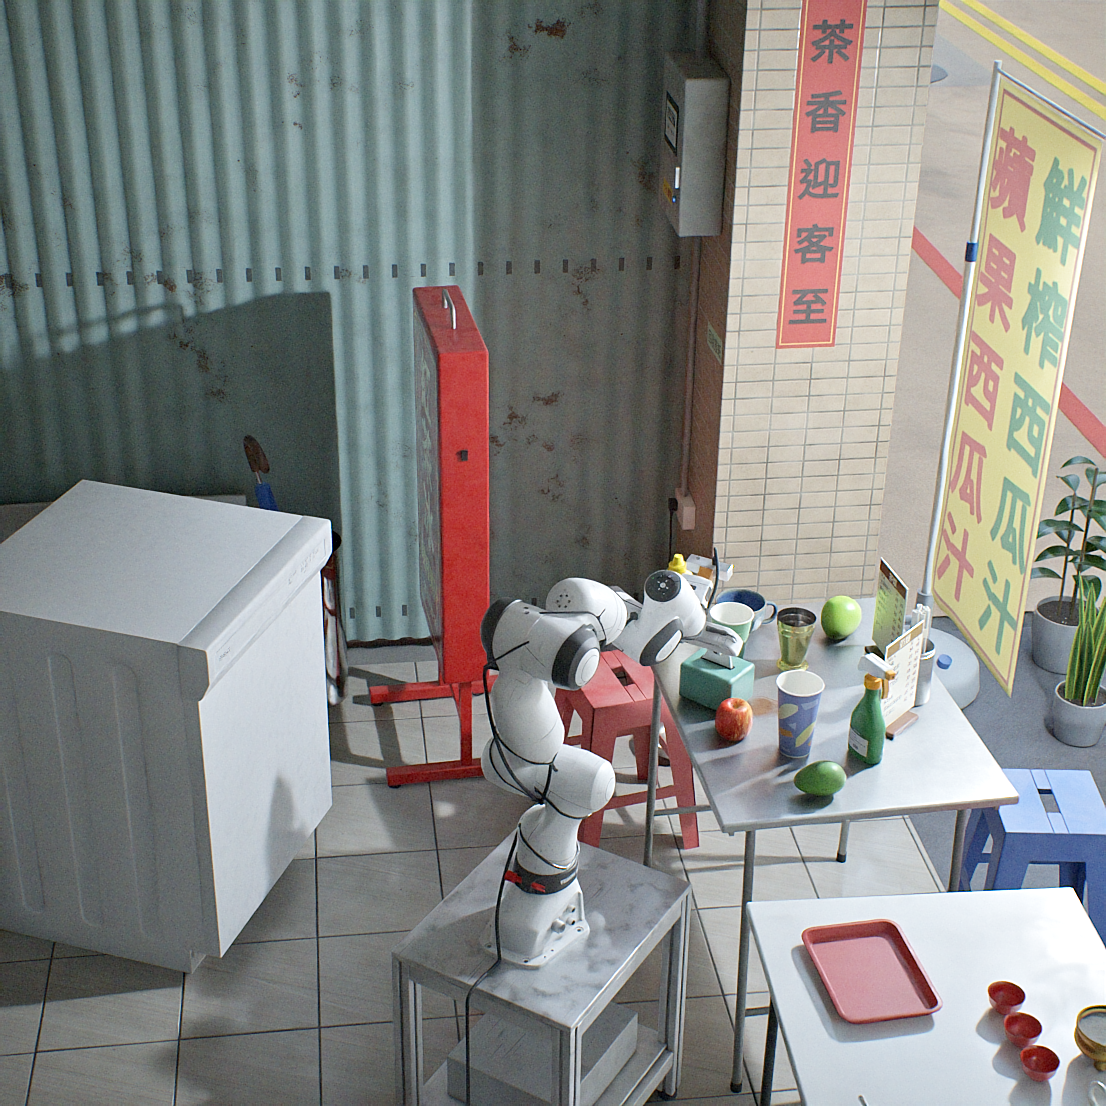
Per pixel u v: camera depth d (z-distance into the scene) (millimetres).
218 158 4675
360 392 5016
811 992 3099
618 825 4699
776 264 4465
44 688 3929
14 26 4465
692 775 4537
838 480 4767
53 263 4741
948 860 4595
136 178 4666
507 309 4973
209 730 3886
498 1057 3613
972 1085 2918
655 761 4313
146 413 4977
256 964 4217
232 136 4655
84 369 4896
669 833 4676
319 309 4893
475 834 4657
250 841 4187
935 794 3604
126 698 3876
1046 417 4360
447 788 4829
